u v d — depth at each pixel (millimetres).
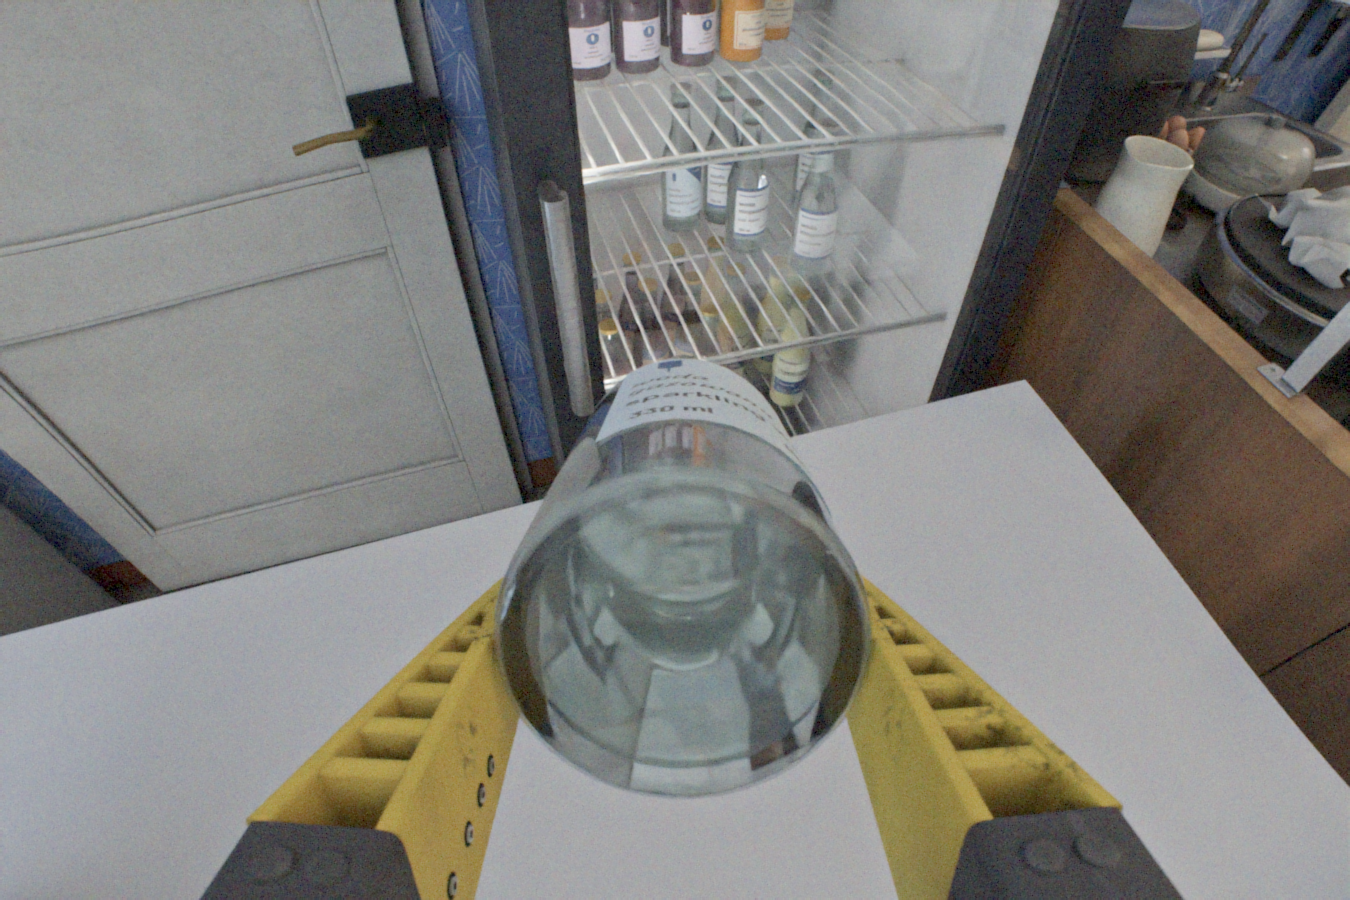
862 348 1231
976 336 893
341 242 1106
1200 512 742
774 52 1059
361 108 939
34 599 1272
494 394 1527
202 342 1164
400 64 924
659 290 1374
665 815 506
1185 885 458
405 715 97
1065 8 589
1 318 990
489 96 696
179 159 924
